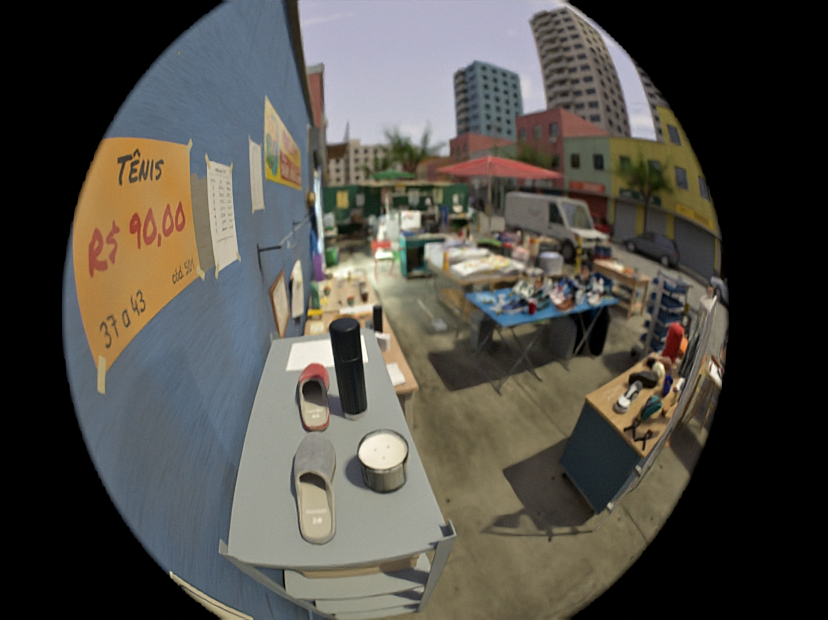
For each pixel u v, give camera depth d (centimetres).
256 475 50.6
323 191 1047.5
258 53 76.2
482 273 338.6
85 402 11.6
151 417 27.7
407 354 328.0
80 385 11.2
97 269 17.4
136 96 14.5
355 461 56.9
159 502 21.4
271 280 130.8
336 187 1054.5
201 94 40.4
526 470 168.2
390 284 569.0
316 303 255.2
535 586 83.3
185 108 35.1
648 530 67.9
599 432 119.3
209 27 25.9
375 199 1110.0
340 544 38.0
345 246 997.8
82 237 12.4
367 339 108.9
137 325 28.0
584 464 128.3
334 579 52.3
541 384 257.3
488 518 138.7
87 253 14.4
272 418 68.5
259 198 110.8
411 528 41.5
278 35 101.5
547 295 249.5
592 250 679.6
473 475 172.8
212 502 38.2
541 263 364.0
